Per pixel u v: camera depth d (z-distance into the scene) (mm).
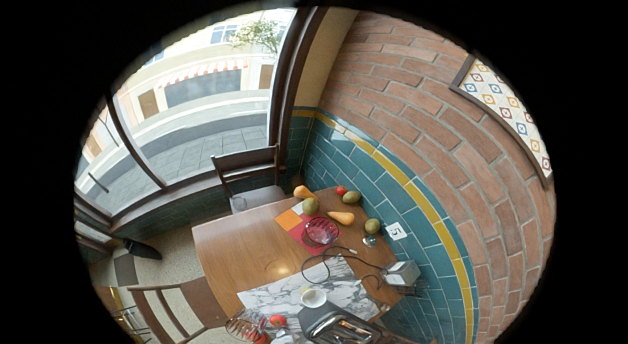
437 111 182
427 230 385
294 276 427
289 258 464
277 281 403
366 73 251
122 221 321
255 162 933
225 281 351
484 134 99
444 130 204
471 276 200
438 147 251
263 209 550
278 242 489
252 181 1014
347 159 625
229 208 1191
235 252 425
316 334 191
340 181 749
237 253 425
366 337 195
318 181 967
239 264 404
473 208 211
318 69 329
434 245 366
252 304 327
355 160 583
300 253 484
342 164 673
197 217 1018
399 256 543
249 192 900
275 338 247
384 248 569
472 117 101
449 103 131
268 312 323
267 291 372
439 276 342
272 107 554
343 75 326
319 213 599
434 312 325
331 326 211
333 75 360
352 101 405
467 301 173
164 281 584
